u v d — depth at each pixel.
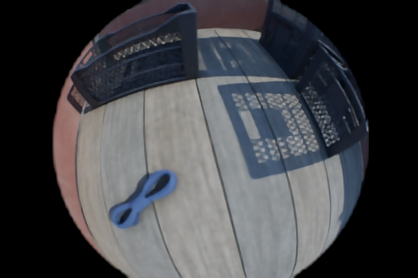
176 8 0.358
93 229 0.276
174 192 0.367
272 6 0.303
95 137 0.415
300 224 0.328
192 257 0.296
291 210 0.349
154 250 0.295
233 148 0.416
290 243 0.303
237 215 0.349
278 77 0.538
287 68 0.520
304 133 0.442
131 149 0.405
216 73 0.523
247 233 0.328
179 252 0.301
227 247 0.312
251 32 0.716
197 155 0.406
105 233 0.287
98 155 0.391
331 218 0.315
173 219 0.339
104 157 0.390
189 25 0.274
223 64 0.546
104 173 0.371
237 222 0.341
